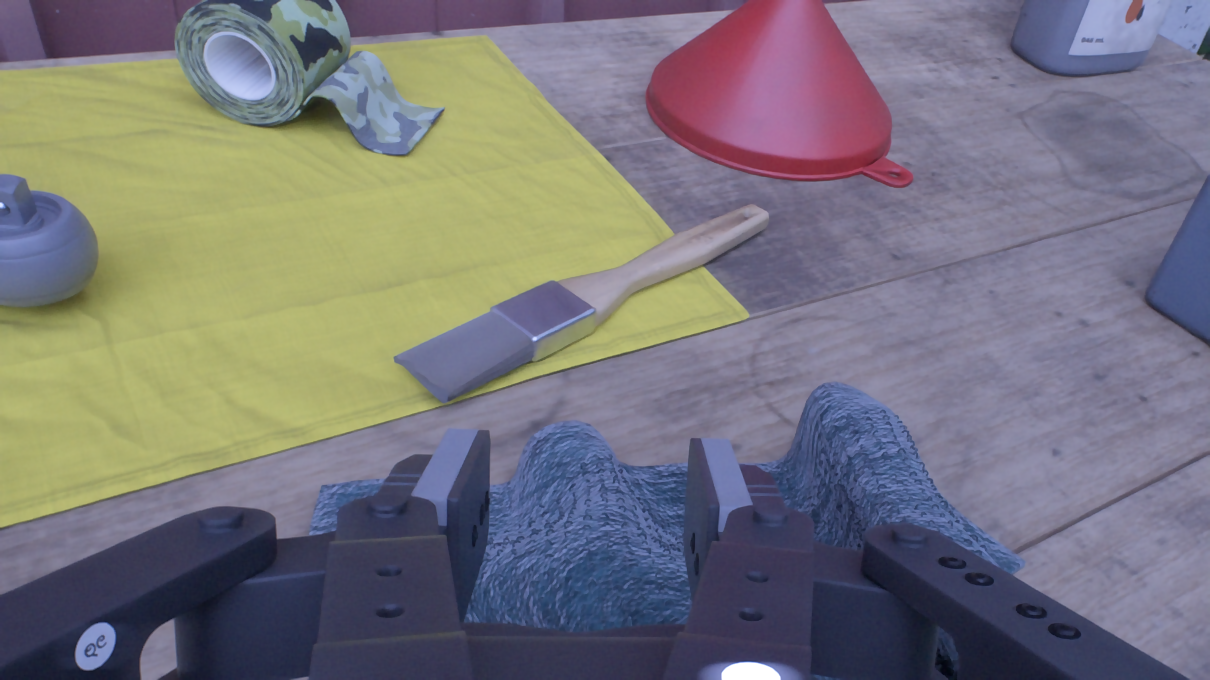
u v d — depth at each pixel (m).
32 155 0.403
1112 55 0.692
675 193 0.477
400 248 0.403
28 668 0.090
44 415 0.307
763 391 0.381
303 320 0.360
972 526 0.342
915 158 0.552
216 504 0.296
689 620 0.096
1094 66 0.690
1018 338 0.439
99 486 0.291
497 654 0.098
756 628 0.095
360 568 0.101
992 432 0.388
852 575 0.133
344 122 0.466
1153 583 0.343
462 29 0.620
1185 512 0.374
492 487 0.315
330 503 0.299
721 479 0.155
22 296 0.319
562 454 0.305
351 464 0.317
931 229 0.496
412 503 0.132
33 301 0.322
